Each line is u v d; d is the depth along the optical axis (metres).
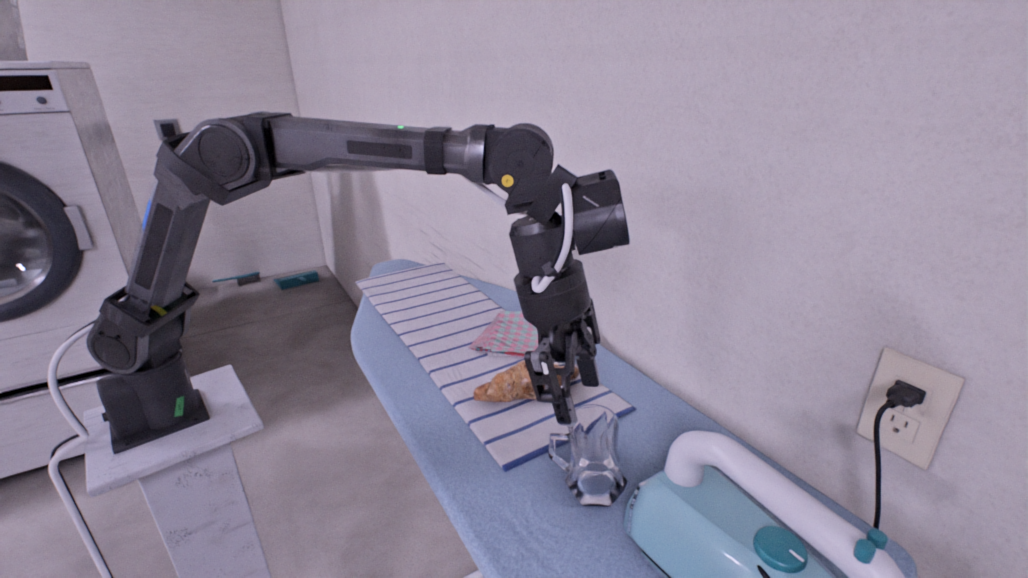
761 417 0.686
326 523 1.591
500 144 0.442
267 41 3.006
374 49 1.718
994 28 0.407
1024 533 0.464
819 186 0.553
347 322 2.835
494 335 0.884
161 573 1.437
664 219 0.758
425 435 0.669
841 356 0.573
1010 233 0.427
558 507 0.559
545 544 0.516
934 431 0.504
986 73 0.417
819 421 0.614
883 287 0.520
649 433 0.670
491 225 1.255
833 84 0.518
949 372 0.485
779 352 0.640
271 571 1.441
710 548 0.438
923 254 0.484
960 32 0.426
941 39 0.437
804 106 0.548
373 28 1.680
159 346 0.590
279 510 1.638
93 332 0.551
